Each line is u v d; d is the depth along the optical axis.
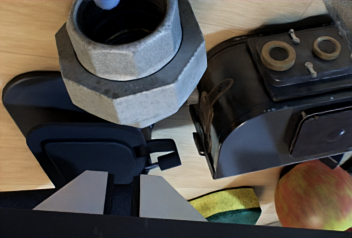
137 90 0.266
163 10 0.271
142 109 0.274
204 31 0.349
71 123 0.333
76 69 0.276
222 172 0.365
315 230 0.115
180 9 0.293
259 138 0.344
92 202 0.150
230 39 0.359
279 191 0.495
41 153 0.345
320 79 0.336
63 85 0.345
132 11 0.296
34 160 0.407
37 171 0.418
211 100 0.351
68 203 0.148
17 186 0.426
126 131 0.346
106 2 0.208
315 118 0.329
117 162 0.369
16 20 0.305
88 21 0.284
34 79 0.336
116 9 0.295
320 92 0.333
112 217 0.111
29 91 0.342
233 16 0.346
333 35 0.351
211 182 0.499
